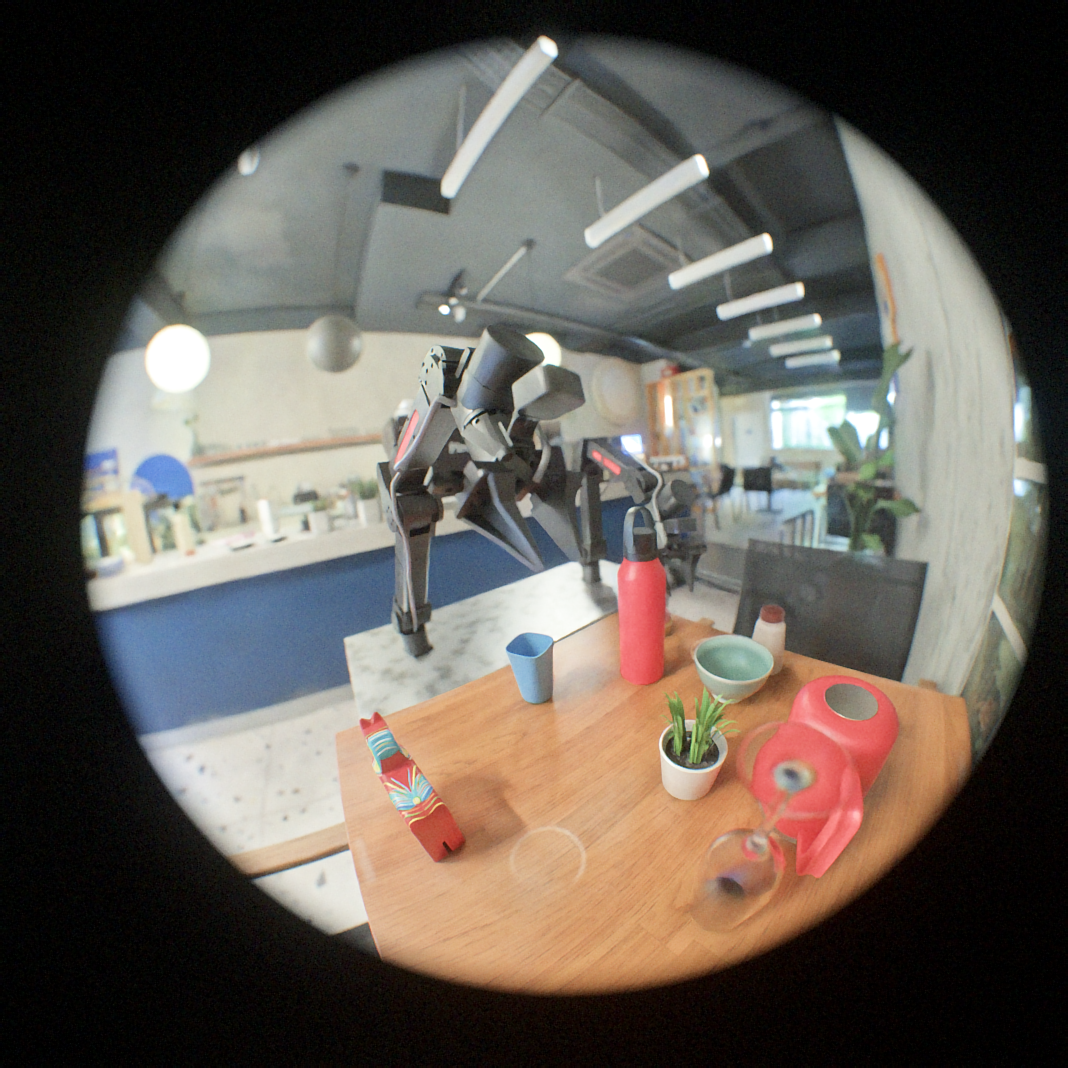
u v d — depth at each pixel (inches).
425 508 18.75
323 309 106.25
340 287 96.26
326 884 17.64
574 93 29.41
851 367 207.82
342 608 51.42
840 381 220.82
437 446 16.49
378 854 7.63
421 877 7.03
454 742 14.28
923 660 20.03
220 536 74.74
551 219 69.81
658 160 45.71
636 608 17.13
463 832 9.20
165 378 31.42
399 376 133.00
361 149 40.85
